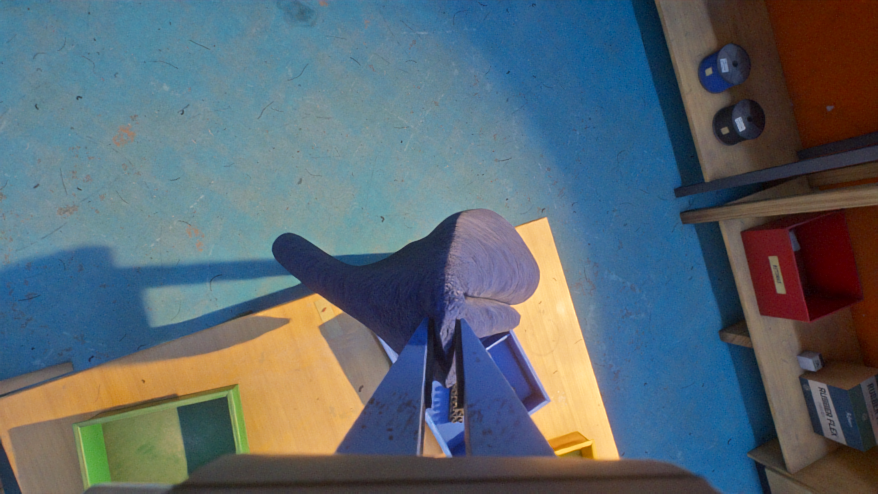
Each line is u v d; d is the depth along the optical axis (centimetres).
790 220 143.4
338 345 53.4
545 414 59.7
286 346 51.9
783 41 155.5
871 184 104.6
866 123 139.8
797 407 154.0
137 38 122.6
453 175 143.8
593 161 156.2
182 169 124.9
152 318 122.7
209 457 49.5
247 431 50.8
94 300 119.4
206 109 126.5
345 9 136.2
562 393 60.4
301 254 28.9
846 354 159.7
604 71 157.6
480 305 16.8
